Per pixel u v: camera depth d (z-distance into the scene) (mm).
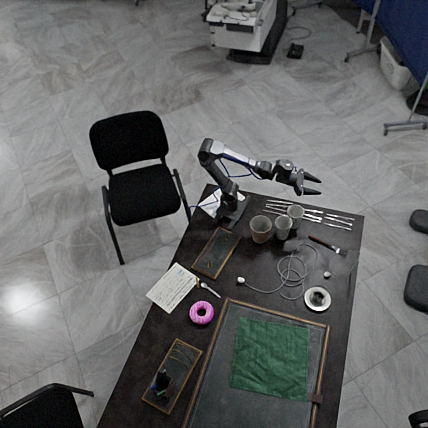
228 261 1853
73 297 2618
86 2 5269
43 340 2449
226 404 1462
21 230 2987
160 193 2494
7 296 2651
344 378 2211
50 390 1816
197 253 1890
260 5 3294
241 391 1487
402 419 2070
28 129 3715
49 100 3977
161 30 4695
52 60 4433
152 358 1598
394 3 3371
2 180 3323
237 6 3245
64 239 2912
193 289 1775
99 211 3056
